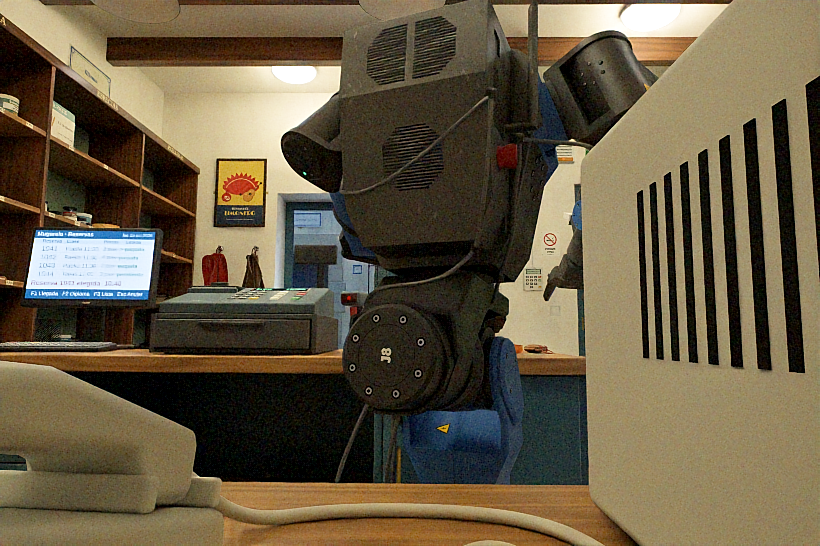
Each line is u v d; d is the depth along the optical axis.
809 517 0.135
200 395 1.917
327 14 3.413
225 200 4.420
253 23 3.517
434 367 0.574
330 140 0.883
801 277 0.138
